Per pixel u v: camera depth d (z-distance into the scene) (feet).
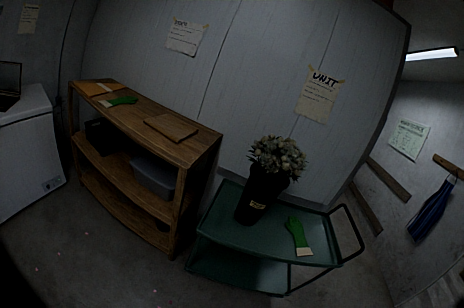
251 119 3.126
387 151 6.999
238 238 2.013
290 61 2.793
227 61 2.968
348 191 9.012
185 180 1.883
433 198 2.805
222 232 2.029
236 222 2.322
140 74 3.333
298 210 3.096
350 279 2.947
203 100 3.201
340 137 2.919
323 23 2.534
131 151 3.421
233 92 3.073
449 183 2.312
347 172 3.039
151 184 2.578
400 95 7.142
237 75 2.995
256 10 2.677
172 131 2.407
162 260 2.571
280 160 1.935
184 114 3.334
